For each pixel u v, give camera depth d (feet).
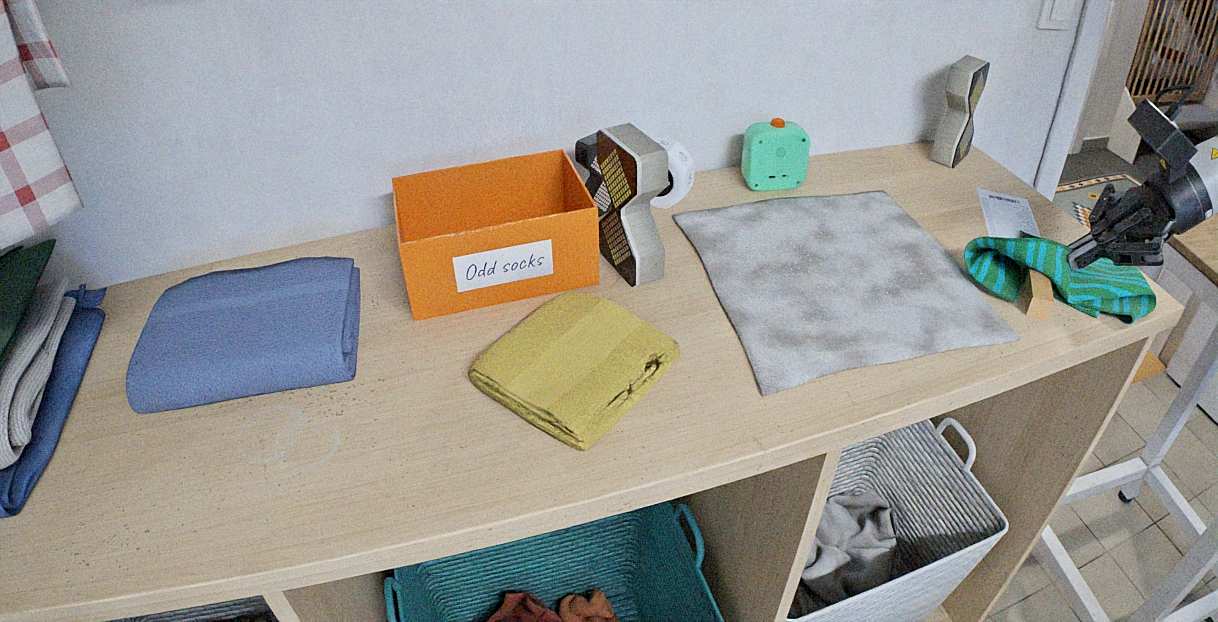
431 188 2.579
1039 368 2.166
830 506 4.310
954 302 2.367
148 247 2.540
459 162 2.783
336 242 2.742
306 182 2.622
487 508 1.769
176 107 2.286
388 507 1.767
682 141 3.035
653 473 1.853
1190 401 4.264
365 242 2.736
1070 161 9.833
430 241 2.197
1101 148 10.239
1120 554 4.628
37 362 1.859
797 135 2.858
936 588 3.574
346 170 2.649
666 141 2.801
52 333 2.029
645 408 2.036
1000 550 3.607
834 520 4.257
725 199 2.944
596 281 2.485
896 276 2.495
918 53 3.118
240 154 2.469
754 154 2.883
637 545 4.185
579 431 1.879
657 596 3.938
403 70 2.499
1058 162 3.789
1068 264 2.357
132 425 1.966
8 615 1.429
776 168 2.937
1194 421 5.617
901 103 3.260
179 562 1.603
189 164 2.420
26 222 1.098
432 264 2.247
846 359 2.153
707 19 2.737
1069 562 4.149
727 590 3.275
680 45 2.771
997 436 3.539
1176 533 4.703
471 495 1.801
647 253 2.411
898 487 4.310
